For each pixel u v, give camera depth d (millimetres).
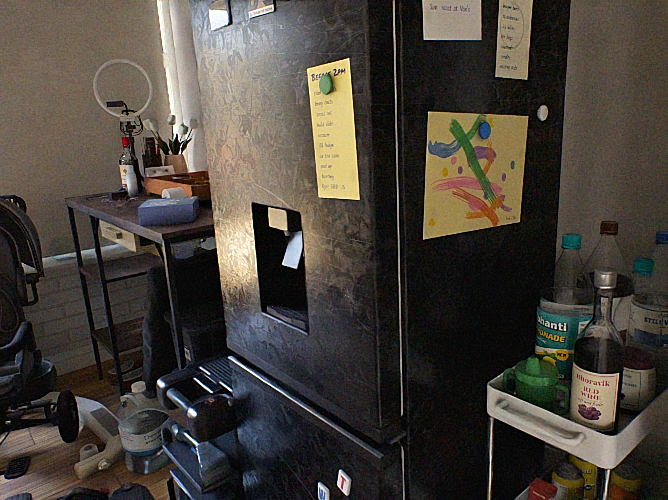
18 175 2668
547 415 885
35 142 2691
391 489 949
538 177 1090
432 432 1001
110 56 2849
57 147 2759
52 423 2171
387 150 801
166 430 1705
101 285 2312
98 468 1993
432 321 943
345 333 920
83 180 2866
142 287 3043
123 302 2990
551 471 1229
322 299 953
